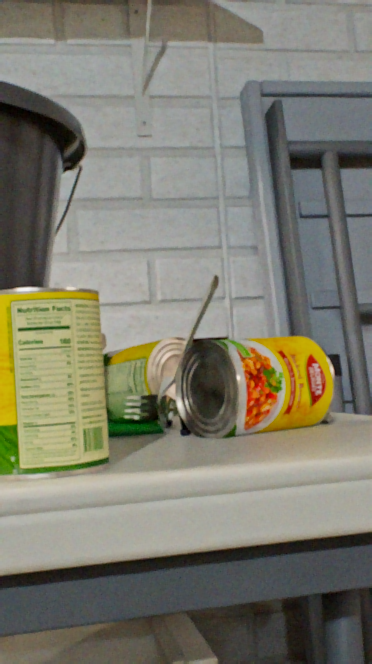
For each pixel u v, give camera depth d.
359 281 1.221
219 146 1.265
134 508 0.424
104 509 0.421
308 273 1.207
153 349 0.776
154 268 1.236
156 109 1.245
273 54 1.296
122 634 0.778
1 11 1.202
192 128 1.256
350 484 0.451
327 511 0.446
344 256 1.175
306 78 1.301
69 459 0.451
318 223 1.226
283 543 0.466
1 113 0.545
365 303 1.175
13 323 0.449
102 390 0.478
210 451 0.533
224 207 1.262
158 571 0.450
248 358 0.620
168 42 1.254
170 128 1.248
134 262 1.225
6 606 0.432
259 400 0.616
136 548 0.422
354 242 1.232
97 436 0.467
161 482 0.428
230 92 1.272
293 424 0.659
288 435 0.612
